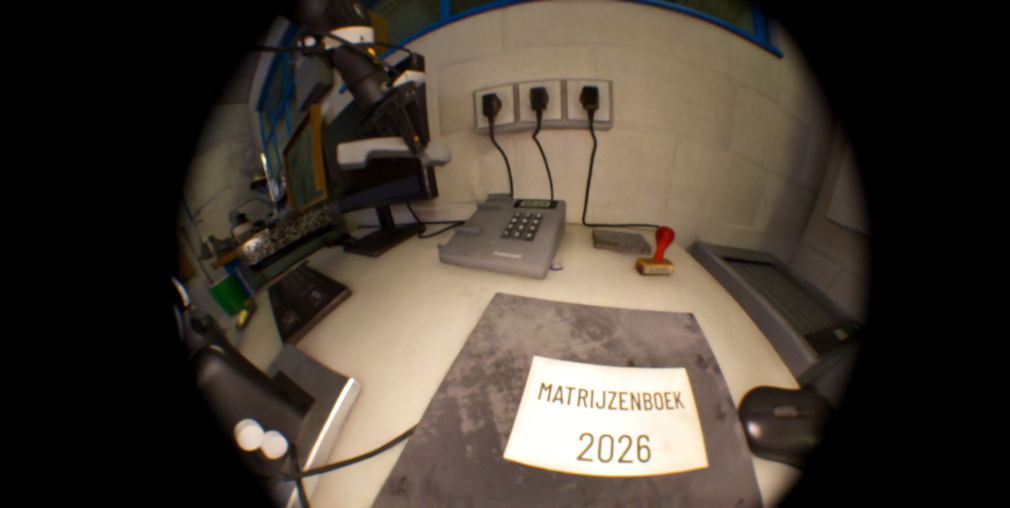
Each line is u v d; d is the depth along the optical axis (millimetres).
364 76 98
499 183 430
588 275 236
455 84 305
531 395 93
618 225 401
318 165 383
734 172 253
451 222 491
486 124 306
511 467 56
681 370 88
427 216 524
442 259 281
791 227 222
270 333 107
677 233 387
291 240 337
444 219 518
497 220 321
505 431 74
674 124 259
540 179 406
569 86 239
